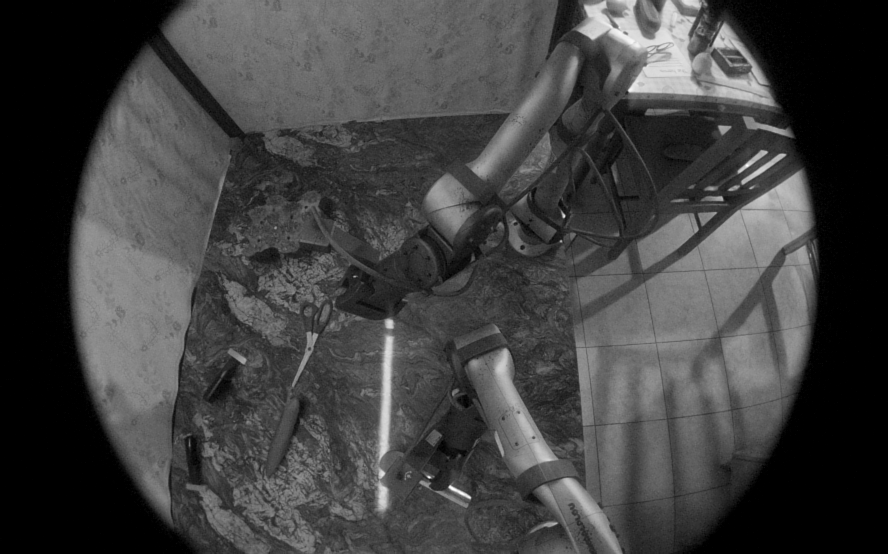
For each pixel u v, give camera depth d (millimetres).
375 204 812
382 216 800
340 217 808
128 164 576
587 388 1369
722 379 1322
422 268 378
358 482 617
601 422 1320
